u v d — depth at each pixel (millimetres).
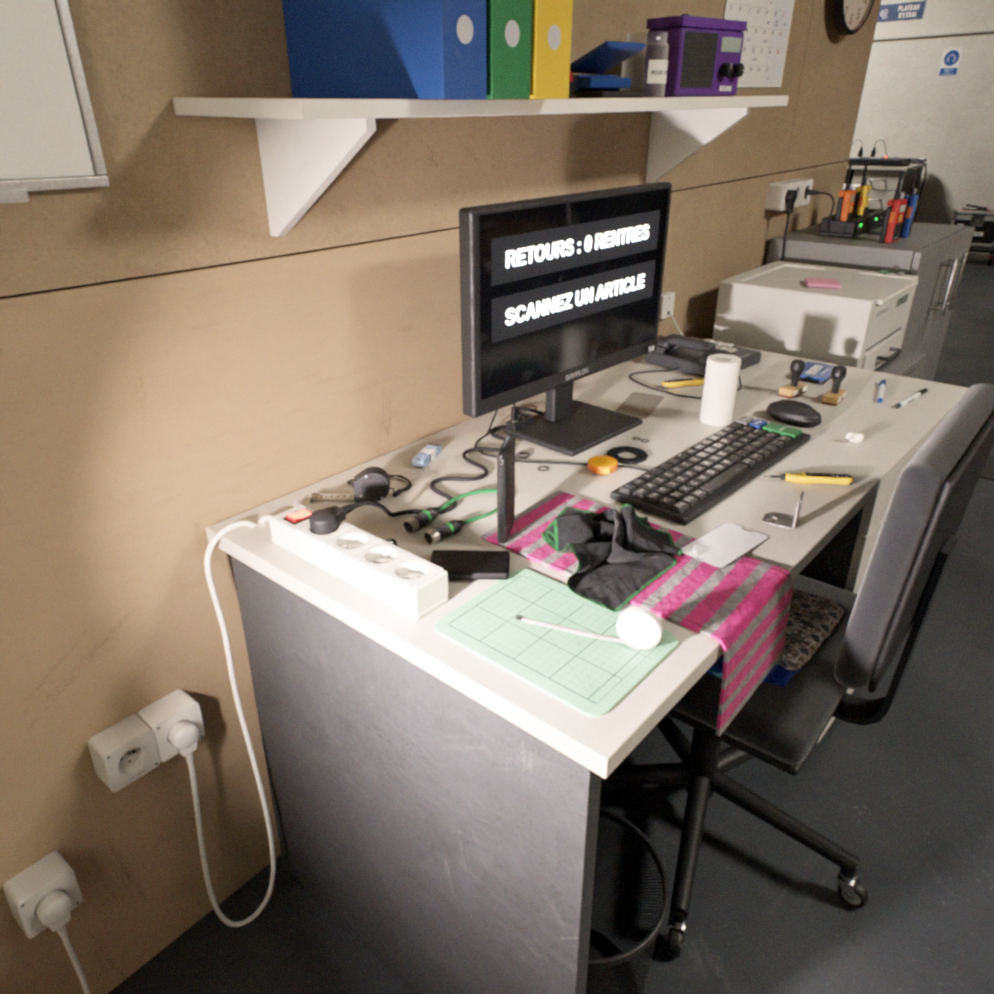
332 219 1181
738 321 2061
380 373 1344
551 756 829
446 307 1421
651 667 859
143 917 1300
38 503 975
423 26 891
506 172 1440
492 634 912
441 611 959
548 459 1368
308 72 1034
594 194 1326
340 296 1233
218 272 1066
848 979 1308
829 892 1446
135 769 1145
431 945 1173
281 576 1049
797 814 1599
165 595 1149
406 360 1383
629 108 1249
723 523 1158
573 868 872
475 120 1344
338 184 1171
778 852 1519
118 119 920
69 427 977
